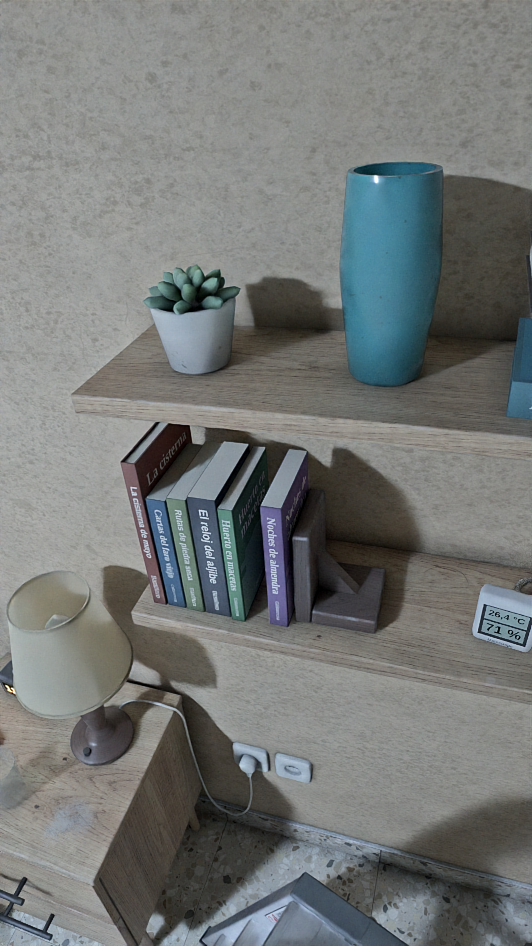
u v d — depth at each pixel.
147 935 1.304
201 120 0.629
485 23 0.512
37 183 0.725
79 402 0.626
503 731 1.051
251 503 0.751
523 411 0.520
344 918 0.723
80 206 0.726
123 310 0.792
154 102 0.632
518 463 0.747
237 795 1.500
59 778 1.136
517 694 0.680
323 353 0.664
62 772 1.146
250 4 0.556
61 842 1.039
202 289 0.603
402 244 0.502
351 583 0.783
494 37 0.516
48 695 0.966
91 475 0.991
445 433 0.520
